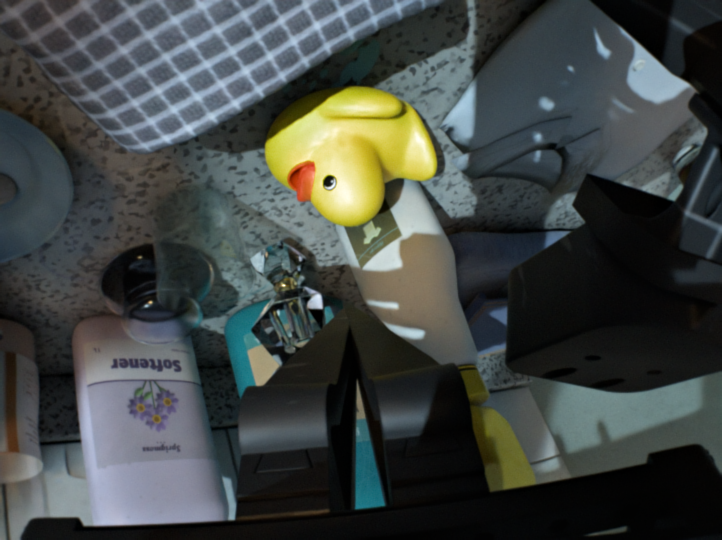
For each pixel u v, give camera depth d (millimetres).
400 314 371
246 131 336
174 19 193
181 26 196
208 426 427
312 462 120
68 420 458
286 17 212
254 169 363
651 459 111
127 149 245
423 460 117
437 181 433
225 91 226
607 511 106
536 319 132
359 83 332
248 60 218
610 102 404
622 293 110
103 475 358
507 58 340
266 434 123
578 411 773
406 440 123
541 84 361
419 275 366
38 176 292
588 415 777
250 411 125
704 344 113
